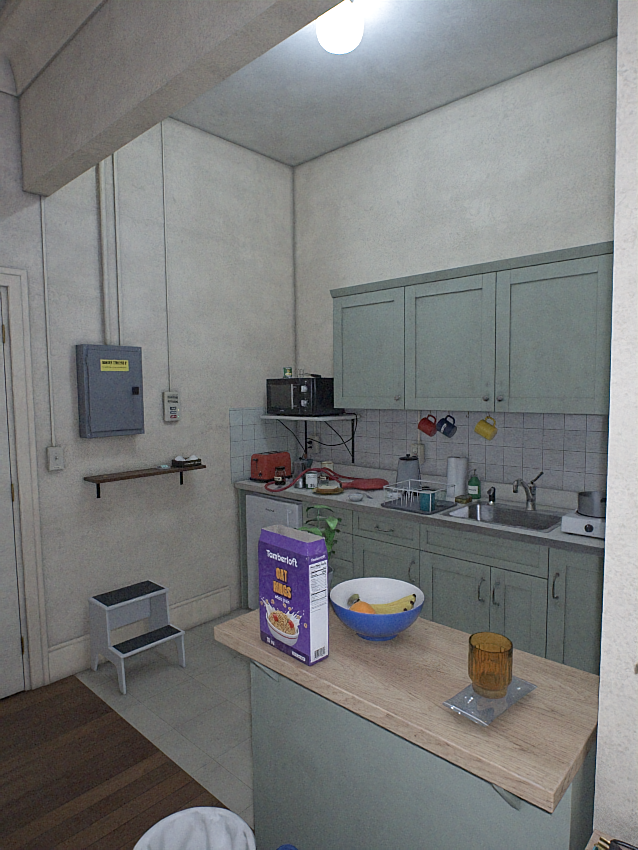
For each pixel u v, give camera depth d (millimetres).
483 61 2659
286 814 1439
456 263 3101
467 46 2538
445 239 3139
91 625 2901
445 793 1085
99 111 2020
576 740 953
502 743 949
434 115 3131
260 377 3806
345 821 1287
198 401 3428
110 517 3025
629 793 900
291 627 1261
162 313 3210
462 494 3050
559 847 928
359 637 1366
